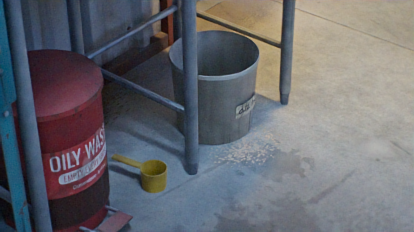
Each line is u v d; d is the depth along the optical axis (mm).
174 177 2508
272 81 2916
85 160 2191
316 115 2754
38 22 2571
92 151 2202
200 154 2595
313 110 2777
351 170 2527
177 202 2418
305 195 2438
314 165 2548
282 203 2412
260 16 3282
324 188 2462
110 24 2868
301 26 3218
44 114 2059
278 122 2725
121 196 2441
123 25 2917
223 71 2750
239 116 2586
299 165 2549
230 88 2510
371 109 2779
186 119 2405
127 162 2473
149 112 2774
